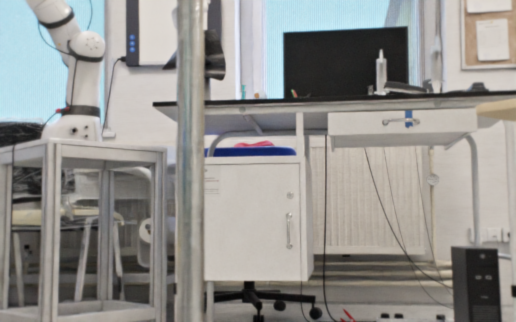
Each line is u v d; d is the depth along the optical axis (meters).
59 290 3.793
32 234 3.837
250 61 3.974
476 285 2.203
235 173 2.270
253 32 3.964
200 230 0.620
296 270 2.222
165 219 2.352
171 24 3.814
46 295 2.066
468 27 3.651
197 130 0.625
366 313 3.249
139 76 3.843
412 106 2.223
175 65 2.500
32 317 2.120
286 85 2.847
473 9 3.645
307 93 2.834
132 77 3.847
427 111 2.215
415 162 3.509
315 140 3.568
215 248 2.257
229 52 3.797
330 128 2.245
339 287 3.626
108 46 4.060
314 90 2.832
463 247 2.290
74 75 2.309
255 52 3.953
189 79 0.627
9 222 2.365
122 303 2.467
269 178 2.256
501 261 3.548
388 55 2.810
